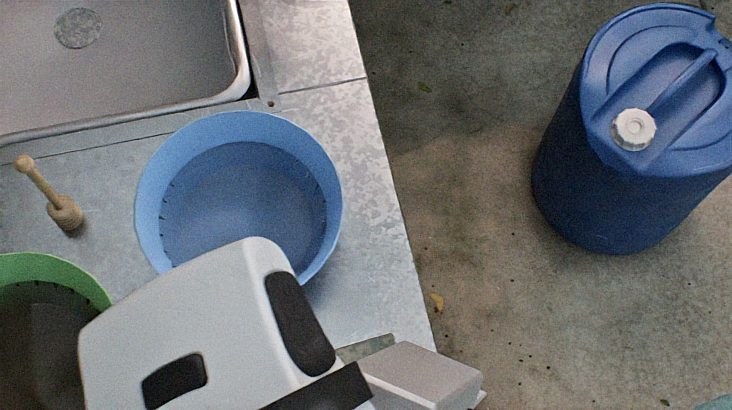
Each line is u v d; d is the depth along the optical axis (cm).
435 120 172.2
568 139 142.2
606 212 146.8
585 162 139.7
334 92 75.0
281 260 25.8
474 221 165.4
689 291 162.1
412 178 168.0
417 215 165.5
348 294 69.2
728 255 164.6
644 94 136.3
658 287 162.2
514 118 172.8
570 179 147.4
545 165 156.4
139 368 25.0
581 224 155.2
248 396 23.1
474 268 162.4
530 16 180.7
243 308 23.9
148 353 24.9
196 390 23.9
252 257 24.4
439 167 168.9
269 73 75.3
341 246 70.5
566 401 154.7
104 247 69.9
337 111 74.5
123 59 91.8
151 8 93.9
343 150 73.3
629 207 142.2
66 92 90.3
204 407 23.6
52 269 64.5
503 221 165.6
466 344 157.6
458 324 158.8
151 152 72.7
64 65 91.4
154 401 24.2
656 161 130.7
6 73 90.9
